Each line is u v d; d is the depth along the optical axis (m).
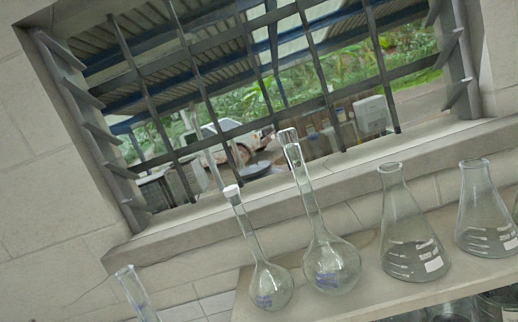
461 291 0.370
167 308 0.642
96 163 0.595
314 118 3.061
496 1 0.453
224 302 0.627
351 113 2.944
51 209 0.590
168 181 2.860
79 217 0.593
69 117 0.563
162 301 0.642
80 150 0.562
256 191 0.611
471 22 0.487
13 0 0.484
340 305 0.411
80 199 0.581
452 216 0.510
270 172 3.125
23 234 0.610
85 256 0.618
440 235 0.474
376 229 0.559
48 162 0.562
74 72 0.624
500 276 0.362
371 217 0.564
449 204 0.549
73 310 0.660
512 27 0.462
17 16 0.491
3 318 0.677
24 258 0.627
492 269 0.374
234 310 0.484
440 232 0.481
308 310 0.424
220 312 0.635
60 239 0.609
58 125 0.541
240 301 0.501
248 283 0.543
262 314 0.451
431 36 16.656
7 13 0.490
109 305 0.651
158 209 3.293
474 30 0.487
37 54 0.535
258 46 2.502
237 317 0.465
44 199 0.585
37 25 0.532
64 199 0.583
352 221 0.568
